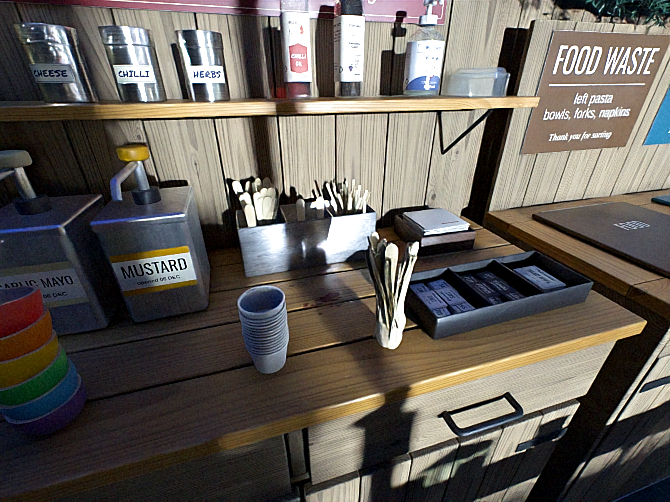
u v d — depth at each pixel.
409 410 0.463
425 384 0.434
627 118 0.956
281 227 0.633
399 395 0.428
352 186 0.756
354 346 0.488
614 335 0.527
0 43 0.512
